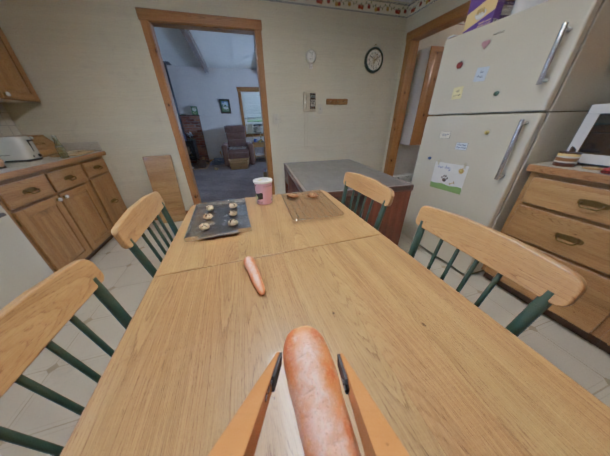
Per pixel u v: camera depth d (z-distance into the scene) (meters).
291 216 0.954
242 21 2.086
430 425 0.308
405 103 2.849
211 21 2.021
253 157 5.903
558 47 0.985
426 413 0.321
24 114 1.951
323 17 2.276
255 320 0.476
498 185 1.301
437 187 1.714
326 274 0.613
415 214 1.986
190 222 0.921
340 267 0.641
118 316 0.515
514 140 1.151
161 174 2.450
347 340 0.429
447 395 0.341
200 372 0.380
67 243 1.644
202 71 5.598
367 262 0.661
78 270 0.441
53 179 1.609
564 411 0.320
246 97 6.180
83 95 2.007
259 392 0.101
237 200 1.178
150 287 0.580
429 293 0.539
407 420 0.314
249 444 0.074
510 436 0.296
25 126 1.988
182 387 0.359
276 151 2.778
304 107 2.600
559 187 1.107
